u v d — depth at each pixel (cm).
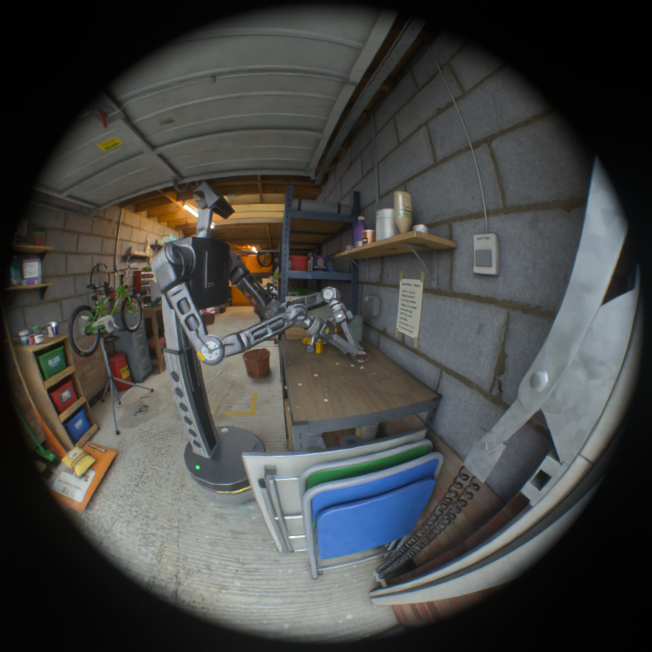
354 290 126.4
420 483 38.4
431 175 51.5
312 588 31.6
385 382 66.0
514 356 31.2
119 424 105.7
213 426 100.7
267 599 23.1
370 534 36.3
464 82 17.9
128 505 42.9
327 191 193.5
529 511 6.5
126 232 172.2
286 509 48.3
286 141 92.9
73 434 52.1
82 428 64.9
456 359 50.8
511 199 26.1
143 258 232.3
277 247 763.1
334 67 32.0
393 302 86.5
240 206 289.8
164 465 89.8
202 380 94.3
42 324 48.8
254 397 205.4
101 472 47.5
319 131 83.0
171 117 42.1
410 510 38.6
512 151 19.3
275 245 687.4
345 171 135.2
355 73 33.2
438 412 55.9
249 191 220.2
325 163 105.6
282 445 140.4
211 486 72.0
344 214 122.5
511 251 30.4
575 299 6.1
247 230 442.3
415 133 51.1
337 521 33.4
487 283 39.2
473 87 16.8
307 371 73.7
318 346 92.1
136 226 193.3
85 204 67.3
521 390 11.1
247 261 840.9
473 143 29.4
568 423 6.9
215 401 187.1
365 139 93.5
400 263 79.3
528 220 23.4
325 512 33.2
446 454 48.0
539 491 6.7
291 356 87.2
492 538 9.1
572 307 6.4
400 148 63.7
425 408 54.4
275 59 26.0
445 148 40.6
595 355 5.4
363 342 110.0
